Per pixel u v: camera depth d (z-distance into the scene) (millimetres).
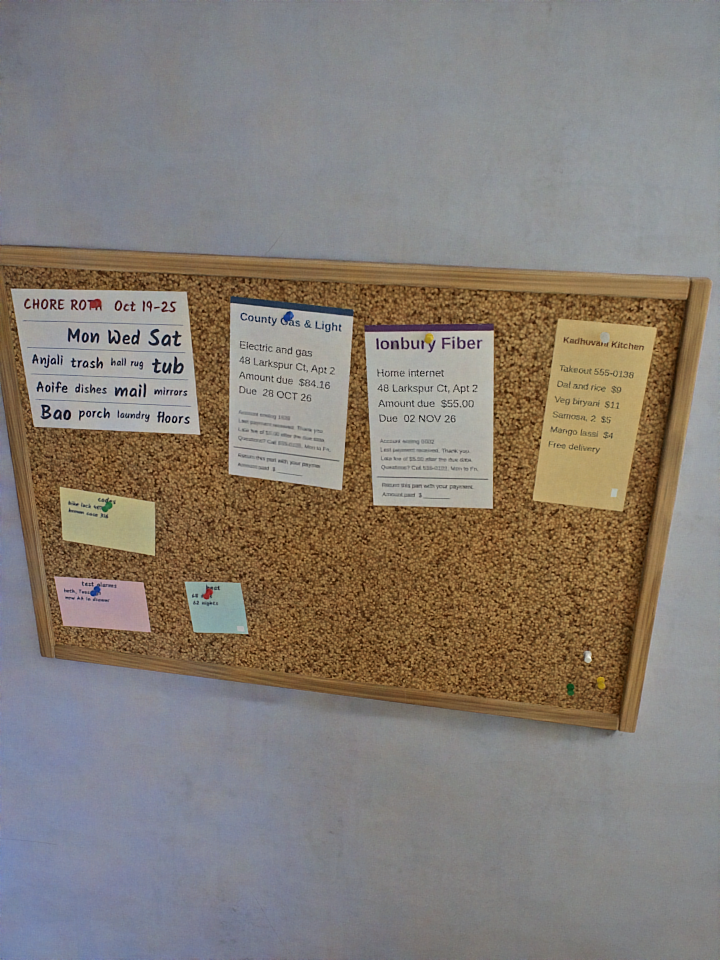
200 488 1079
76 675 1249
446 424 989
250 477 1061
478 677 1110
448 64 862
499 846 1226
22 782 1351
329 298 959
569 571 1031
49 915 1459
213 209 959
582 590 1037
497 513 1020
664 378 926
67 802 1350
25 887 1443
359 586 1091
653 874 1196
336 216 938
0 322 1035
